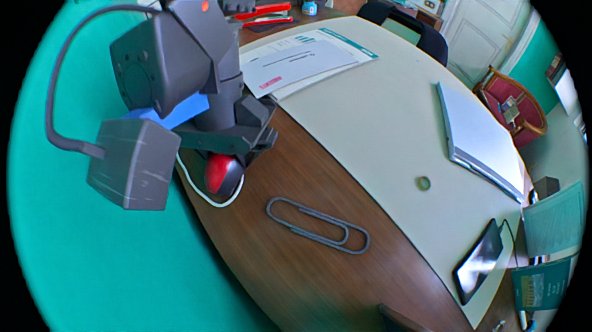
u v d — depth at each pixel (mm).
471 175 226
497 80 663
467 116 258
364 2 973
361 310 168
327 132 255
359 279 184
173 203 217
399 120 265
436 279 173
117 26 193
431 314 153
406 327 100
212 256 224
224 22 83
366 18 531
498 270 152
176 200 233
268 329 185
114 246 74
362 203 219
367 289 178
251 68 308
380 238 201
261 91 279
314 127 258
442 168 231
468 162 219
